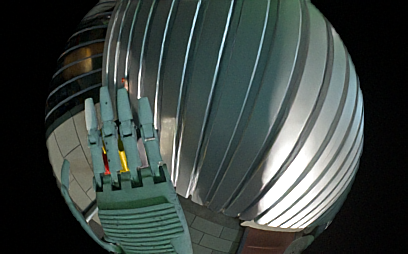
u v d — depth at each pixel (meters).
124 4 0.111
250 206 0.182
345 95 0.069
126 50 0.144
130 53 0.151
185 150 0.171
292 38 0.077
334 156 0.098
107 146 0.097
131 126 0.109
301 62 0.089
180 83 0.136
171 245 0.061
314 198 0.128
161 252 0.055
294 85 0.104
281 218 0.163
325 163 0.103
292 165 0.123
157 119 0.174
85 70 1.665
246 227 1.332
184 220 0.084
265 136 0.124
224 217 1.504
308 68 0.082
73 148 0.498
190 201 1.651
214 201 0.197
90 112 0.091
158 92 0.155
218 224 1.397
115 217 0.063
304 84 0.090
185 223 0.083
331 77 0.072
